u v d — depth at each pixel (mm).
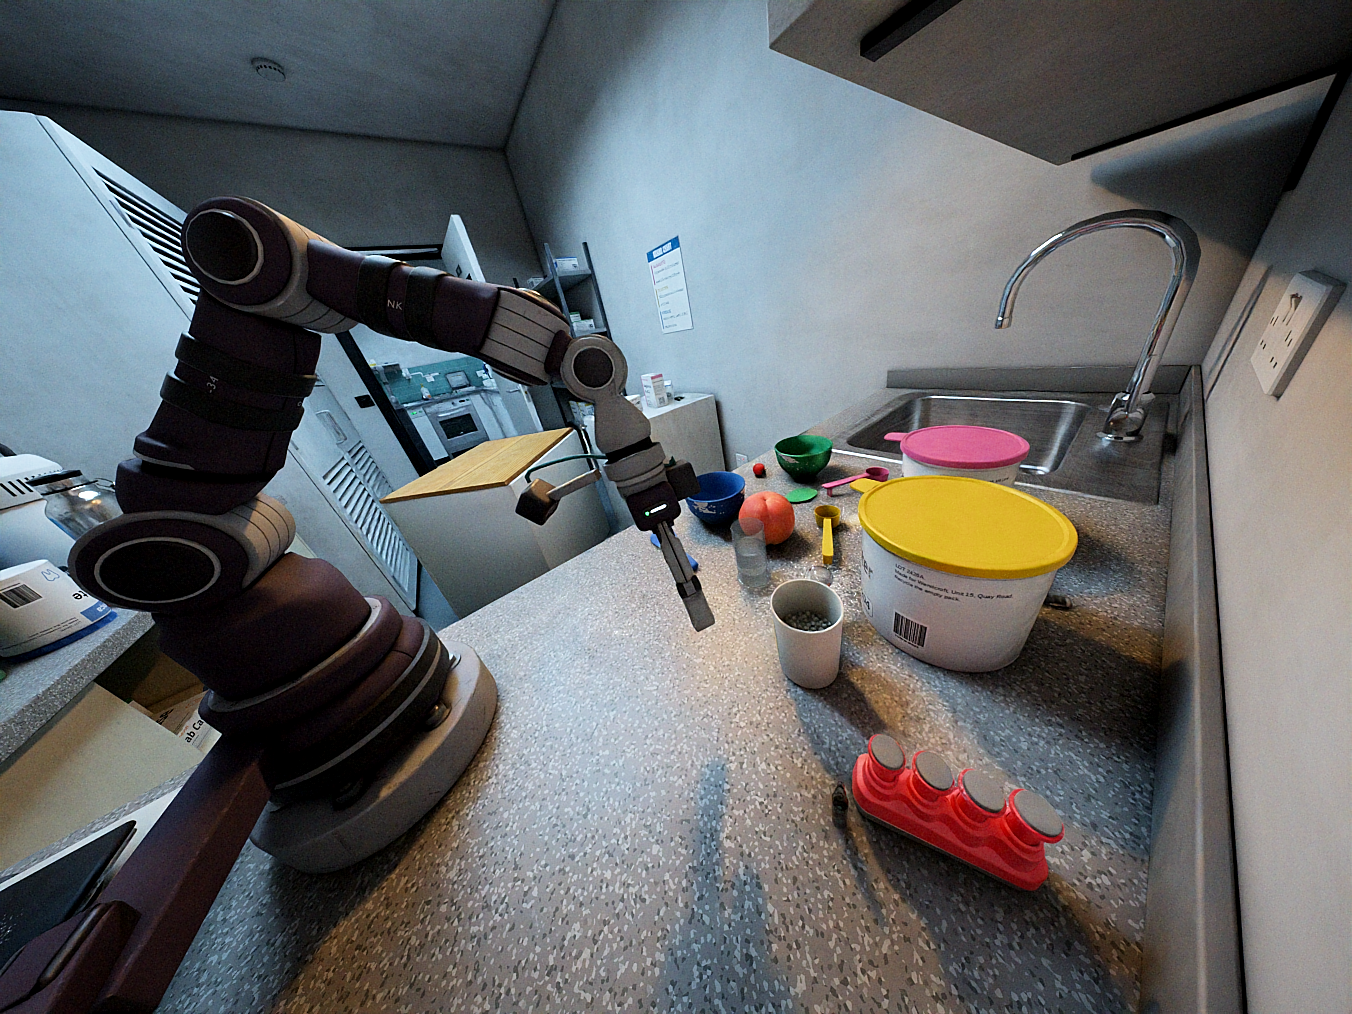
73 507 749
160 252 1778
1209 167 585
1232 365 455
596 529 2128
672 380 2122
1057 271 761
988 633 268
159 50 1469
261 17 1425
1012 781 228
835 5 191
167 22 1375
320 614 242
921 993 167
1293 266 369
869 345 1133
